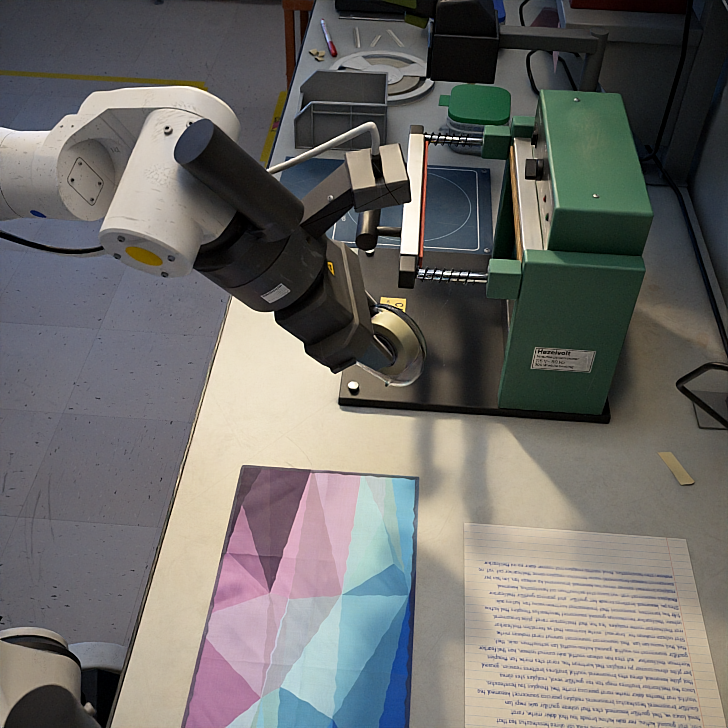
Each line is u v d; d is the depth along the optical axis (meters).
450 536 0.843
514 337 0.874
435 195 1.249
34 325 2.370
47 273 2.527
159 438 2.099
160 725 0.708
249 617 0.776
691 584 0.811
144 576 1.833
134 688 0.729
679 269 1.145
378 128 1.308
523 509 0.868
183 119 0.600
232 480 0.885
